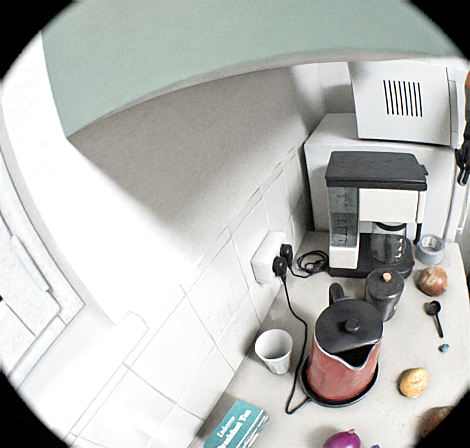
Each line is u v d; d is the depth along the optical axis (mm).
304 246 892
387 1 53
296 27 81
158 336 340
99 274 261
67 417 166
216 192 455
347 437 298
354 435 301
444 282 526
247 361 578
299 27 80
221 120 448
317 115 1083
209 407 463
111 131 258
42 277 236
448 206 647
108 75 136
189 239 401
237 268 528
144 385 308
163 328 349
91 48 126
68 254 224
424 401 330
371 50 73
